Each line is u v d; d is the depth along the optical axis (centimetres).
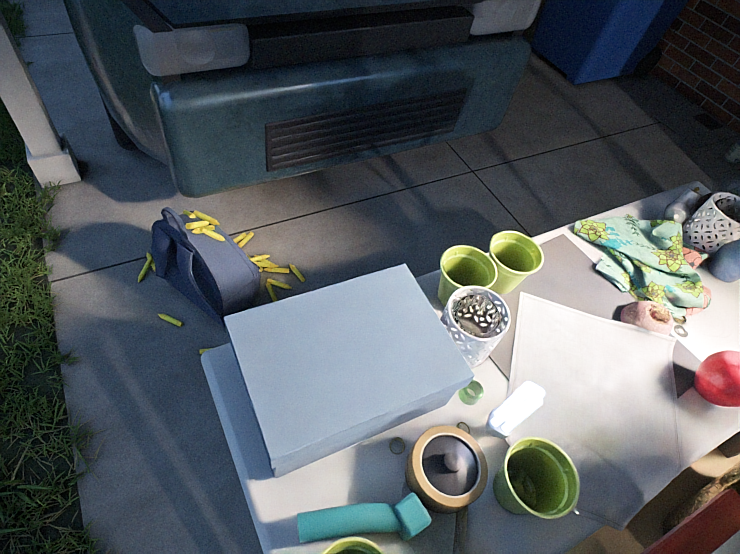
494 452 65.5
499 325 70.7
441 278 76.4
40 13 258.3
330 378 57.4
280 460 52.2
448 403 69.1
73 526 115.5
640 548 74.5
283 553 54.9
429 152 226.2
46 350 141.9
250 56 135.2
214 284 133.6
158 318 153.3
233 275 137.4
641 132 262.1
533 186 220.4
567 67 282.8
